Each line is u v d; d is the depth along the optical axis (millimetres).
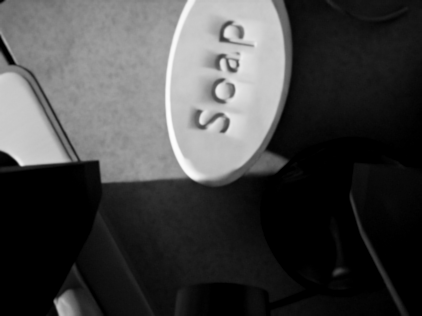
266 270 288
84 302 214
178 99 246
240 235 285
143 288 305
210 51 238
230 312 51
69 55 278
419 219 107
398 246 117
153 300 307
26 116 291
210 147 245
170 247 296
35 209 111
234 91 241
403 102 251
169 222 292
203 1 229
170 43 266
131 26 268
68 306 215
